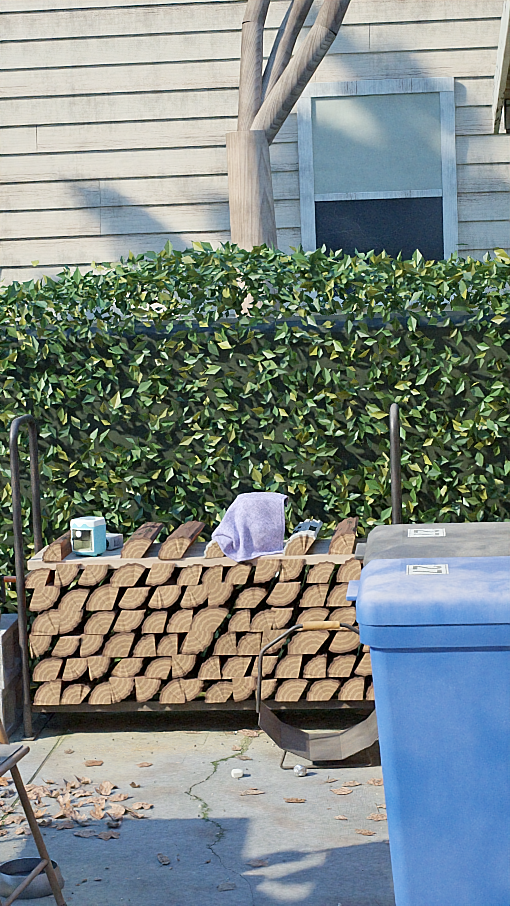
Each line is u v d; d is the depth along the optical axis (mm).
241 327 6746
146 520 6941
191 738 6385
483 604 3768
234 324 6873
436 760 3842
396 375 6798
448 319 6650
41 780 5940
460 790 3847
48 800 5719
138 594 6342
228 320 7103
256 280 6733
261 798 5661
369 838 5242
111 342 6796
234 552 6305
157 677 6364
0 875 4890
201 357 6827
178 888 4889
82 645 6378
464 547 4323
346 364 6810
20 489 6971
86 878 4993
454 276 6653
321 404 6834
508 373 6761
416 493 6840
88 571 6347
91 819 5512
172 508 6841
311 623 6031
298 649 6317
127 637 6359
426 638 3789
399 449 6537
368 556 4331
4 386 6825
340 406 6752
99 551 6407
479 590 3802
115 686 6385
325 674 6313
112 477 6841
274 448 6767
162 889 4885
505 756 3827
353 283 6626
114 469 6930
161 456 6909
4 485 6975
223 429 6799
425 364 6772
